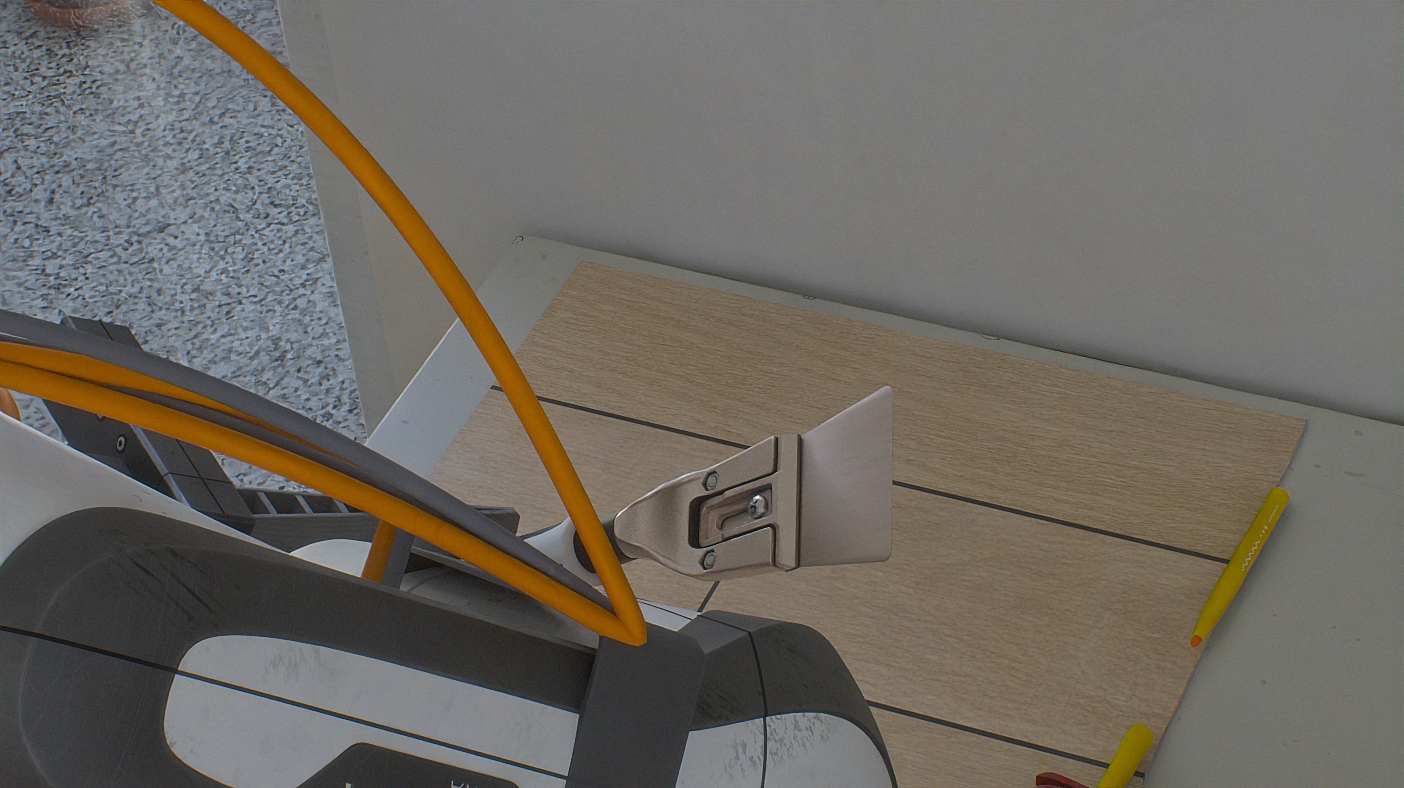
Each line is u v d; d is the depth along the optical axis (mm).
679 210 1570
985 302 1527
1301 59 1368
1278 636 1368
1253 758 1321
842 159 1507
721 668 737
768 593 1407
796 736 743
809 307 1545
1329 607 1377
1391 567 1391
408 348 1714
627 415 1497
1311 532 1410
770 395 1498
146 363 635
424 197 1637
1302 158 1400
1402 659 1353
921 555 1416
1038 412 1475
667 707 710
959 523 1428
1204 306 1475
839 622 1391
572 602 696
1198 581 1390
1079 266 1490
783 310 1541
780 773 737
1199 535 1410
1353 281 1431
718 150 1535
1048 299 1510
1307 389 1481
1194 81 1398
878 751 767
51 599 616
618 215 1589
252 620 642
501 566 686
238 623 640
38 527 624
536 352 1534
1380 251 1415
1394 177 1387
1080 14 1400
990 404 1481
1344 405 1478
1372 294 1431
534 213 1612
